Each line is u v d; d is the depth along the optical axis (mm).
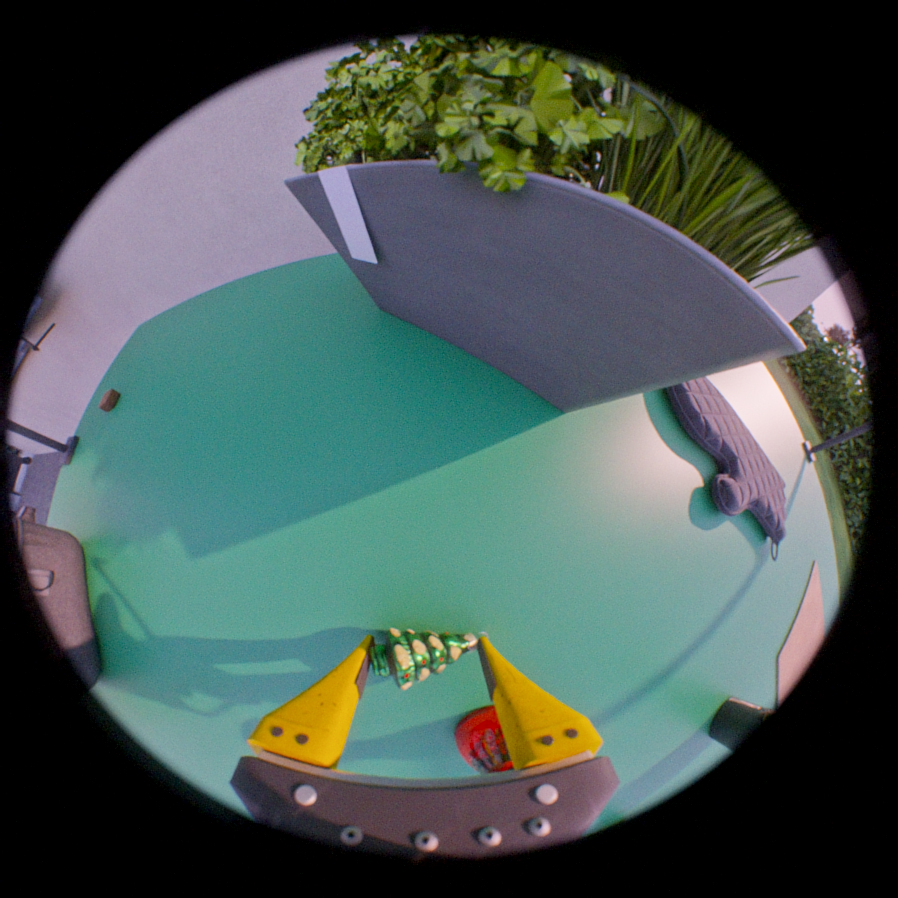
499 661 85
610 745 65
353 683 67
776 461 173
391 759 70
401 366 190
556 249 63
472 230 77
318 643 107
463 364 193
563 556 135
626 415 181
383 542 137
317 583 124
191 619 97
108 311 213
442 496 150
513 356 156
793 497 146
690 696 71
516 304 108
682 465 163
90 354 272
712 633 95
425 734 82
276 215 229
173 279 252
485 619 120
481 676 103
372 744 75
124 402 176
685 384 172
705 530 137
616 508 148
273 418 168
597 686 93
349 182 70
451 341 196
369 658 90
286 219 243
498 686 68
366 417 170
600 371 107
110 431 156
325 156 69
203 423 165
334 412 171
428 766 68
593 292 70
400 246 111
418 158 67
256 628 105
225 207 178
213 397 177
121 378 197
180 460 149
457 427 169
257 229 241
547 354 128
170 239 176
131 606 85
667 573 125
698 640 95
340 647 108
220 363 195
